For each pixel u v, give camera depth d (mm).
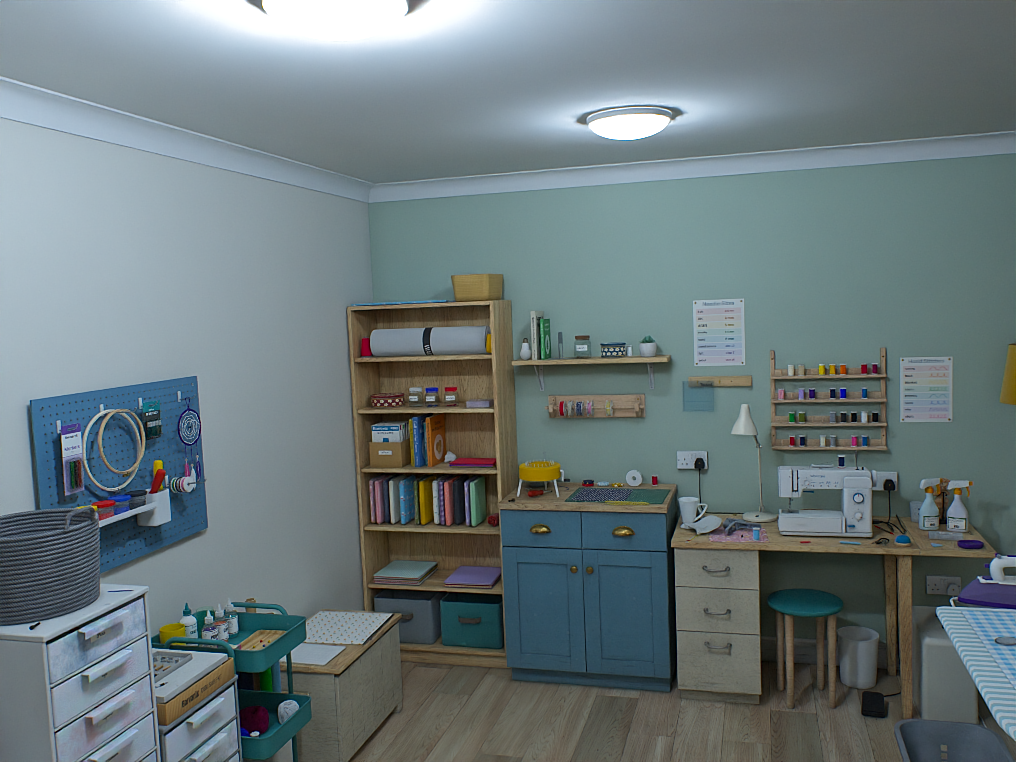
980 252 3941
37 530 2342
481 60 2356
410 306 4319
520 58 2352
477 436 4612
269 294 3729
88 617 2125
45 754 2023
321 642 3649
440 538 4723
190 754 2611
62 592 2120
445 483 4412
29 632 2021
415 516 4483
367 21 1801
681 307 4310
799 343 4181
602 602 4052
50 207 2579
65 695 2059
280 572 3776
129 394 2851
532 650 4165
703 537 3900
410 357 4358
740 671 3853
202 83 2470
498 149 3723
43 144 2557
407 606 4519
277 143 3389
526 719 3845
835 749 3485
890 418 4107
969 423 4020
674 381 4353
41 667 2002
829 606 3799
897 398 4090
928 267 4003
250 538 3559
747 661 3840
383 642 3802
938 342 4022
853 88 2867
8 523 2304
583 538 4039
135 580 2902
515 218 4487
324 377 4189
